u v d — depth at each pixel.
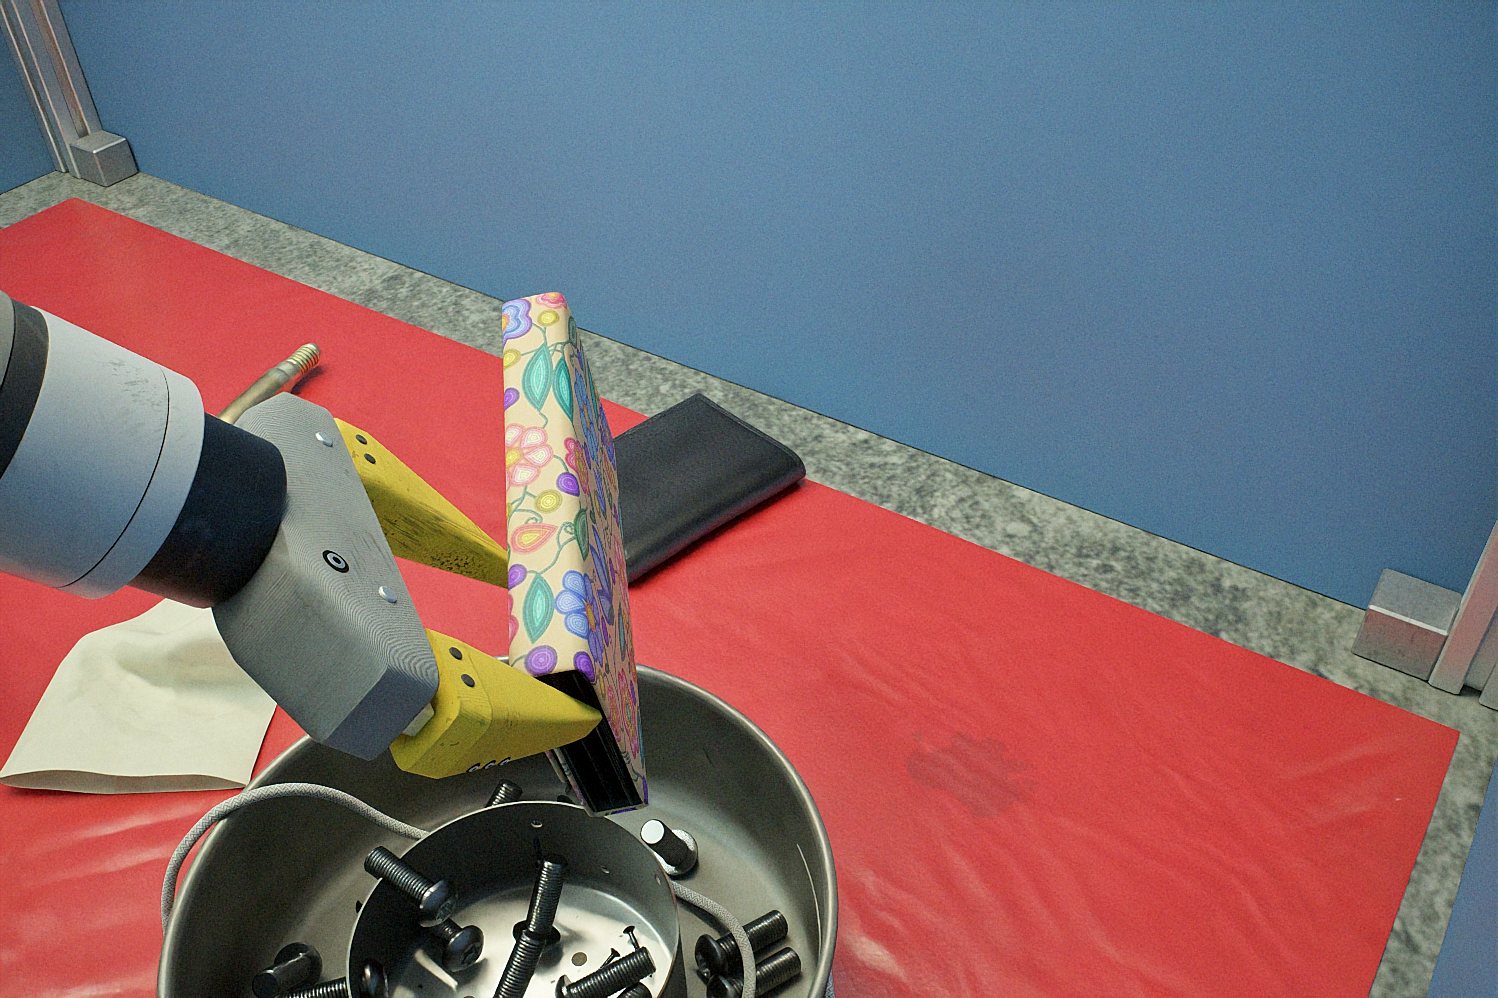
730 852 0.598
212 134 1.101
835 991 0.544
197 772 0.631
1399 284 0.599
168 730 0.656
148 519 0.309
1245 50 0.581
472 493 0.813
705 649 0.701
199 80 1.068
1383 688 0.664
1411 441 0.638
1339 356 0.636
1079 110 0.643
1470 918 0.501
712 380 0.903
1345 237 0.602
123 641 0.688
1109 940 0.558
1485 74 0.531
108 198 1.166
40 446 0.288
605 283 0.918
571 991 0.525
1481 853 0.544
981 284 0.735
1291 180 0.601
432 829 0.613
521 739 0.376
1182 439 0.715
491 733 0.356
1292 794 0.613
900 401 0.819
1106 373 0.719
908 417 0.823
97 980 0.558
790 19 0.709
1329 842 0.592
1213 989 0.538
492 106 0.884
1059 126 0.654
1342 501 0.679
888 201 0.740
